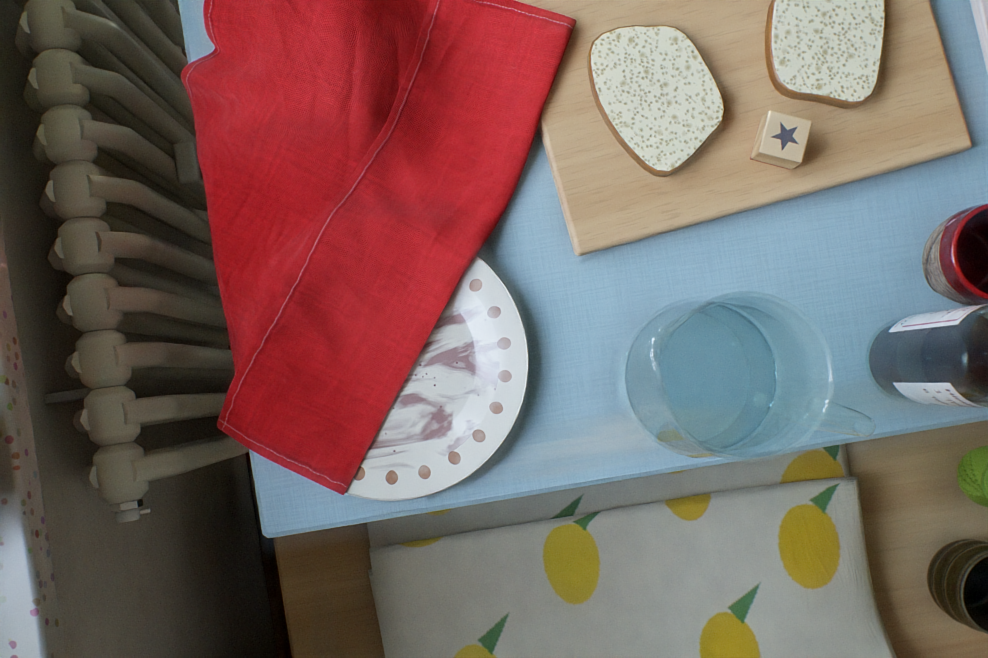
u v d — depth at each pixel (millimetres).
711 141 706
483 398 703
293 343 702
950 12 725
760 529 939
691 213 704
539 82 699
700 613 937
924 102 707
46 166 862
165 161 873
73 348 855
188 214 918
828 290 718
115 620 848
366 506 713
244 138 696
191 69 702
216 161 715
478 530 985
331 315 707
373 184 716
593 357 717
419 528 986
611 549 947
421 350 709
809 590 930
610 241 704
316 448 696
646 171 705
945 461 1003
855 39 694
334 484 691
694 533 945
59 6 756
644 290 718
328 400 705
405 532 985
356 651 996
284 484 714
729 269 719
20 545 593
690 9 710
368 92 679
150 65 877
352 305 708
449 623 945
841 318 718
